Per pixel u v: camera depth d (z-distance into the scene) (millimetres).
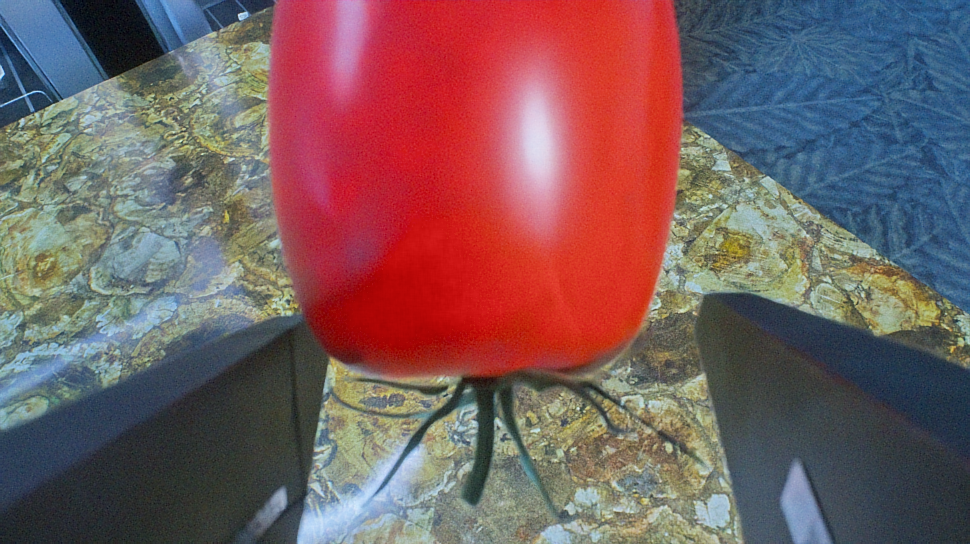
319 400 105
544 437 472
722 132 1867
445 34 71
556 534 434
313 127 77
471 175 71
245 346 85
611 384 492
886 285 523
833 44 2048
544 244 74
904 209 1668
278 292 562
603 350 84
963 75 1928
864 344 68
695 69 2028
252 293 563
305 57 78
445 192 72
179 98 719
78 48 804
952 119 1832
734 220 570
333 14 76
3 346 550
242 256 587
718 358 96
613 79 76
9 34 764
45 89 969
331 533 445
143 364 531
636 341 510
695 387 485
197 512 66
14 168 674
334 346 86
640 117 78
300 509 94
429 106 71
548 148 72
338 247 77
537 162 72
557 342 79
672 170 87
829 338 71
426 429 101
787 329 76
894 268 531
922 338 495
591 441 468
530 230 73
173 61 758
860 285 524
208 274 578
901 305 512
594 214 75
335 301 80
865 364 61
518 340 78
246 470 78
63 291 579
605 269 78
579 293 77
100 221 624
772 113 1896
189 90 726
